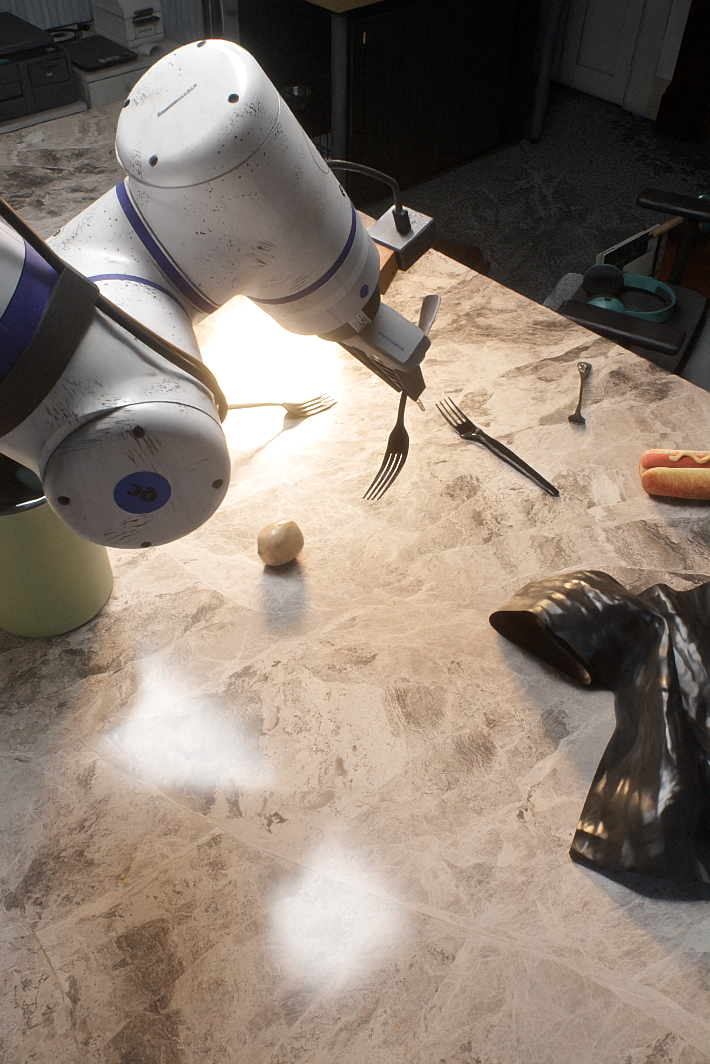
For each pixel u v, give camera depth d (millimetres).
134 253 568
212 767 796
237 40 3495
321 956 688
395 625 909
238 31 3477
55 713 832
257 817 765
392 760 804
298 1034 650
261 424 1125
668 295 1982
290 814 767
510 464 1081
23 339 430
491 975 680
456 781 791
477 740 820
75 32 2754
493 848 749
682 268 2137
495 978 679
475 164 3626
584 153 3715
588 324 1702
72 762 797
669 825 725
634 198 3443
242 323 1279
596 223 3301
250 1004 664
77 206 1512
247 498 1033
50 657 875
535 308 1319
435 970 682
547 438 1116
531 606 846
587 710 844
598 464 1084
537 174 3572
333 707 841
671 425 1137
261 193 549
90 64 2534
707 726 829
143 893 719
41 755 802
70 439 463
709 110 3768
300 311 649
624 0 3821
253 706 841
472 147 3559
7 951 686
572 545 990
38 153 1650
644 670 805
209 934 698
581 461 1087
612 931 704
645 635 830
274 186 551
